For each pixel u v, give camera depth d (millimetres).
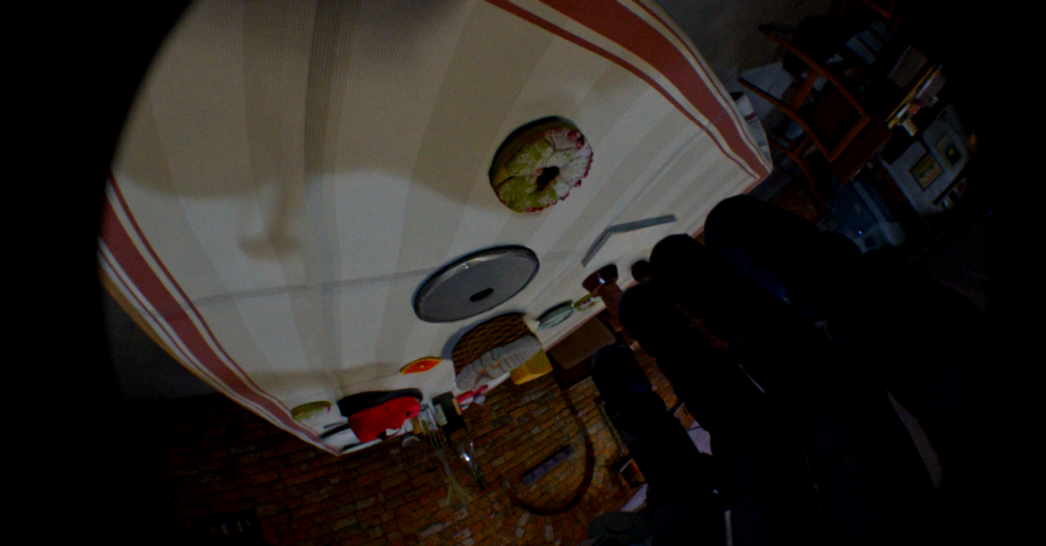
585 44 136
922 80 567
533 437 2878
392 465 1976
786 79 1500
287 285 179
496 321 474
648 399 68
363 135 126
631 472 3069
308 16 67
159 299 101
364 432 470
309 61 82
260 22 56
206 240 108
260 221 126
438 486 2072
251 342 203
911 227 2892
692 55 170
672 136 257
